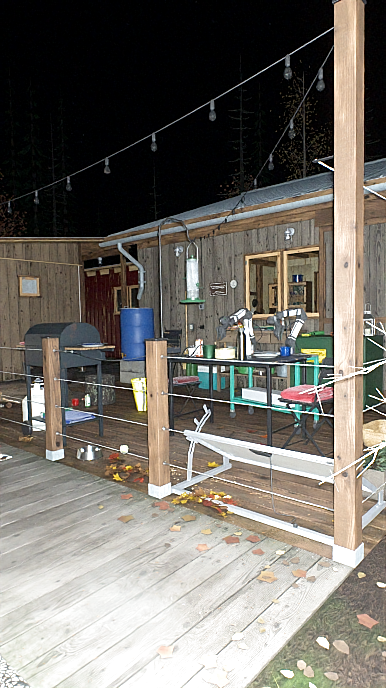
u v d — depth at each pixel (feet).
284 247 20.031
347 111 5.864
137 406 17.097
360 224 6.013
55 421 11.211
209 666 4.453
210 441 9.250
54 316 29.209
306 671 4.403
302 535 7.086
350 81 5.815
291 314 13.631
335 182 6.026
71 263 30.061
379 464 8.550
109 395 18.502
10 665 4.542
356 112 5.812
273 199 18.819
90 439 13.134
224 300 22.416
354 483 6.108
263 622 5.081
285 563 6.292
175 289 24.575
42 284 28.505
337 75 5.922
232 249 21.872
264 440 12.648
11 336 27.036
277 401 13.982
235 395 20.089
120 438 13.175
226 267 22.212
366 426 12.223
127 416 16.165
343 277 6.032
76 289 30.406
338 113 5.943
